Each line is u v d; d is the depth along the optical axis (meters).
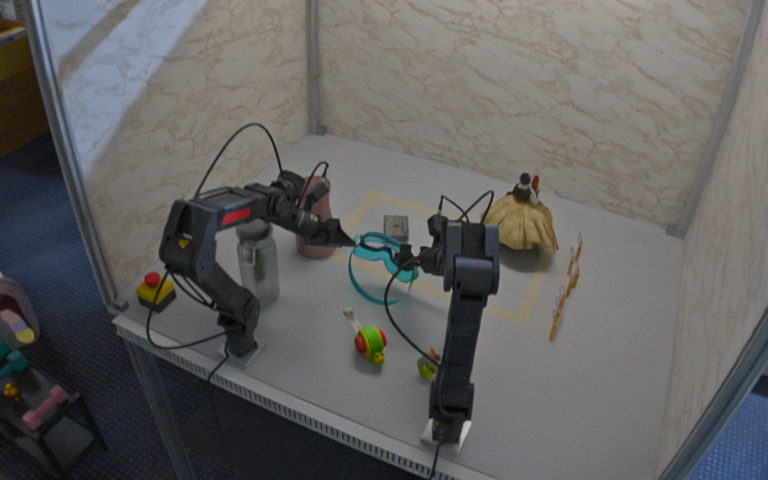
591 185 1.787
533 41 1.619
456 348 1.030
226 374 1.281
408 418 1.206
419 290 1.507
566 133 1.731
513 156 1.855
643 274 1.578
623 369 1.314
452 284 0.965
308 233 1.321
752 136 1.124
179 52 1.394
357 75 1.940
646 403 1.236
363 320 1.421
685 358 1.194
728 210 1.194
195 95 1.504
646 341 1.382
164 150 1.462
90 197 1.274
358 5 1.792
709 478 2.007
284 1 1.727
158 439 2.112
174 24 1.344
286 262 1.575
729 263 1.061
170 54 1.368
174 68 1.397
